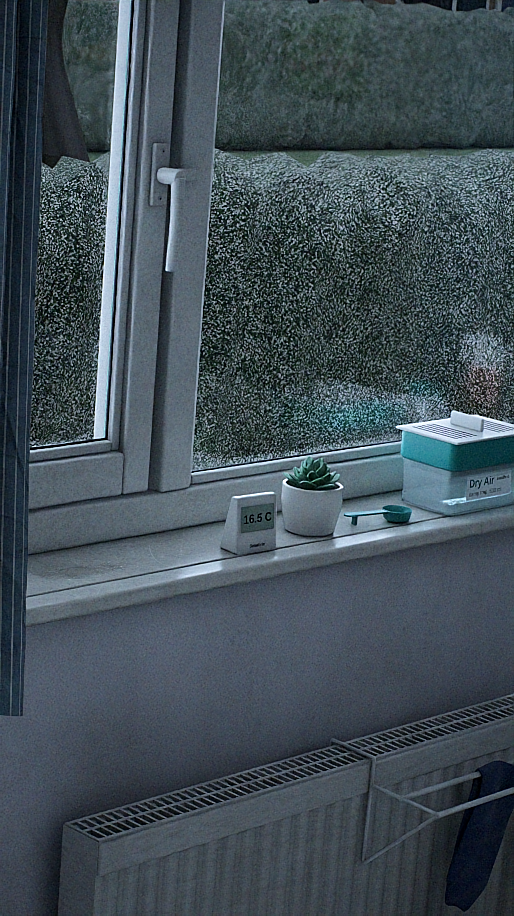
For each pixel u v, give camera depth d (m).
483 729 3.097
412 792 2.911
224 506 2.957
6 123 2.098
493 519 3.101
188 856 2.714
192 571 2.716
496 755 3.131
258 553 2.821
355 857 2.959
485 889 3.184
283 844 2.838
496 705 3.196
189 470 2.895
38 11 2.114
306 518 2.909
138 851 2.646
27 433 2.226
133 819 2.678
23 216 2.170
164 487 2.869
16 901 2.662
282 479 3.027
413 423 3.141
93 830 2.629
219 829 2.741
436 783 3.044
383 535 2.957
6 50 2.080
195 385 2.868
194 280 2.825
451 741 3.046
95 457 2.781
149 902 2.681
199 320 2.847
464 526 3.056
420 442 3.090
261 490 3.002
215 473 2.951
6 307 2.199
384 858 2.997
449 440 3.048
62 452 2.753
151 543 2.828
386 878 3.018
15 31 2.079
